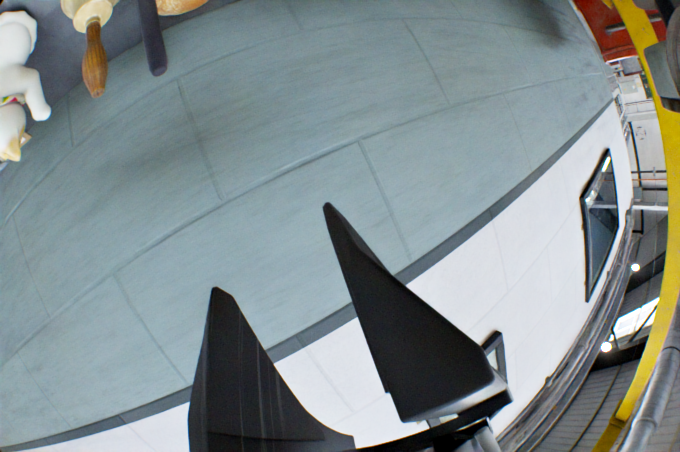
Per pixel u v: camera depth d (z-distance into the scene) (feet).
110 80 0.869
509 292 1.925
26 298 0.664
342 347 1.432
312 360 1.375
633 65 1.292
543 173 2.064
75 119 0.802
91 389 0.850
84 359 0.856
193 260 1.146
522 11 2.111
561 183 2.230
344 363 1.442
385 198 1.472
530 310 2.095
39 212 0.734
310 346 1.368
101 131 0.895
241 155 1.203
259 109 1.215
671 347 4.439
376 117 1.431
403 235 1.522
